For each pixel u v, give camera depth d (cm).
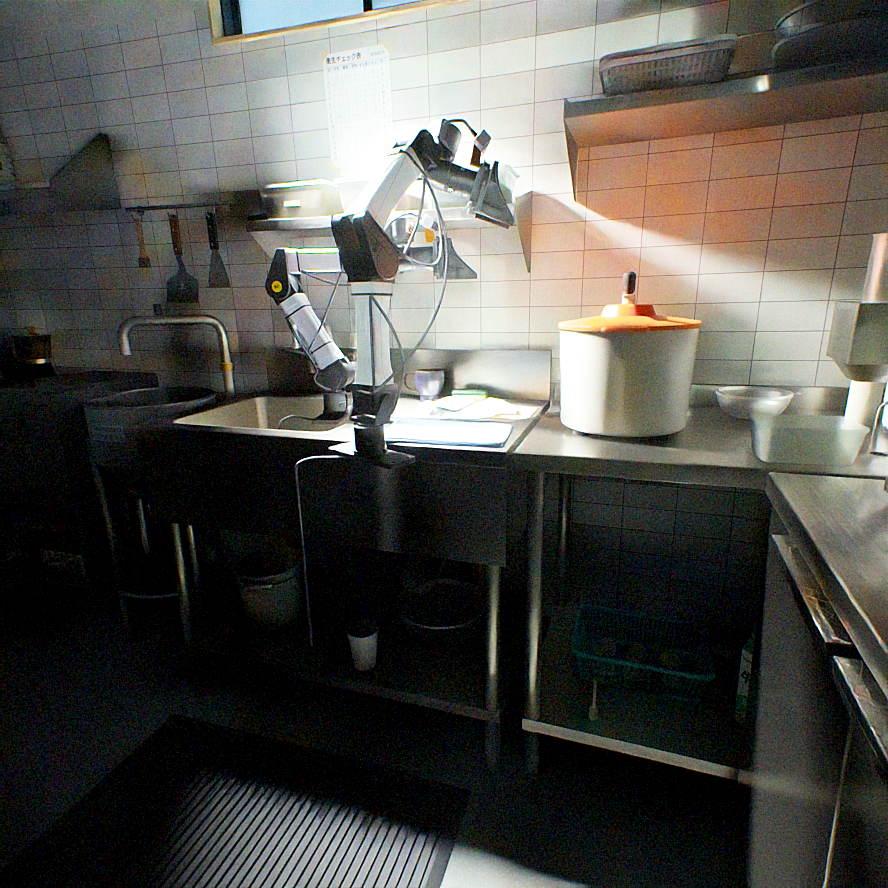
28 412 185.5
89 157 192.9
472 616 179.6
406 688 148.1
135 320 176.6
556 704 141.4
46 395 181.0
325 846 125.6
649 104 120.5
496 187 116.3
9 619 219.8
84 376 210.2
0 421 190.7
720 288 151.3
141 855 125.5
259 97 178.2
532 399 172.7
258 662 160.9
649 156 148.8
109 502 202.8
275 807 135.9
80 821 134.1
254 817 133.1
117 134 197.7
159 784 143.1
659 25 141.3
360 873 120.5
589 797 137.2
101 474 187.7
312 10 175.5
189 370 214.5
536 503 121.8
